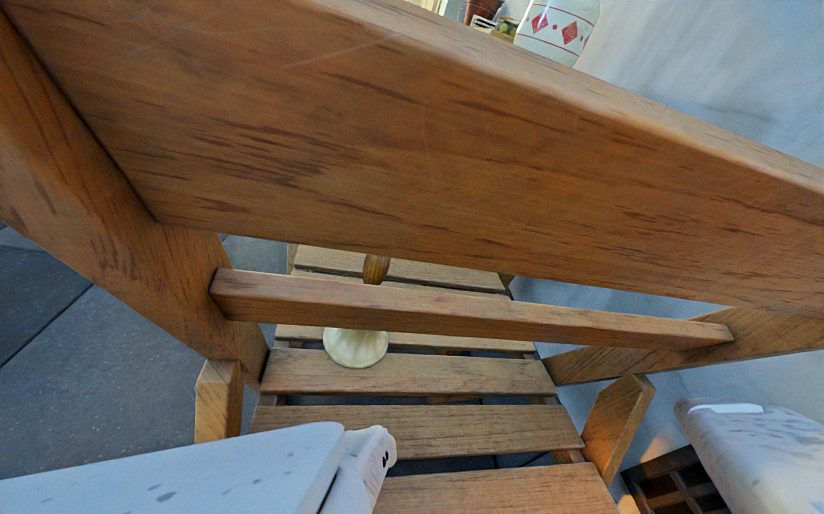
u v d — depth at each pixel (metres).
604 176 0.071
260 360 0.290
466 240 0.096
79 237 0.068
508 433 0.325
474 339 0.417
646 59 0.535
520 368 0.401
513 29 0.866
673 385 0.401
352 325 0.178
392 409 0.308
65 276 0.792
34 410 0.571
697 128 0.067
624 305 0.489
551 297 0.659
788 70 0.347
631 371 0.307
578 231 0.092
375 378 0.329
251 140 0.061
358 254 0.487
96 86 0.050
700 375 0.375
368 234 0.092
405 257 0.105
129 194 0.073
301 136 0.060
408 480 0.264
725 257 0.109
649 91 0.518
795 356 0.302
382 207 0.080
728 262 0.113
